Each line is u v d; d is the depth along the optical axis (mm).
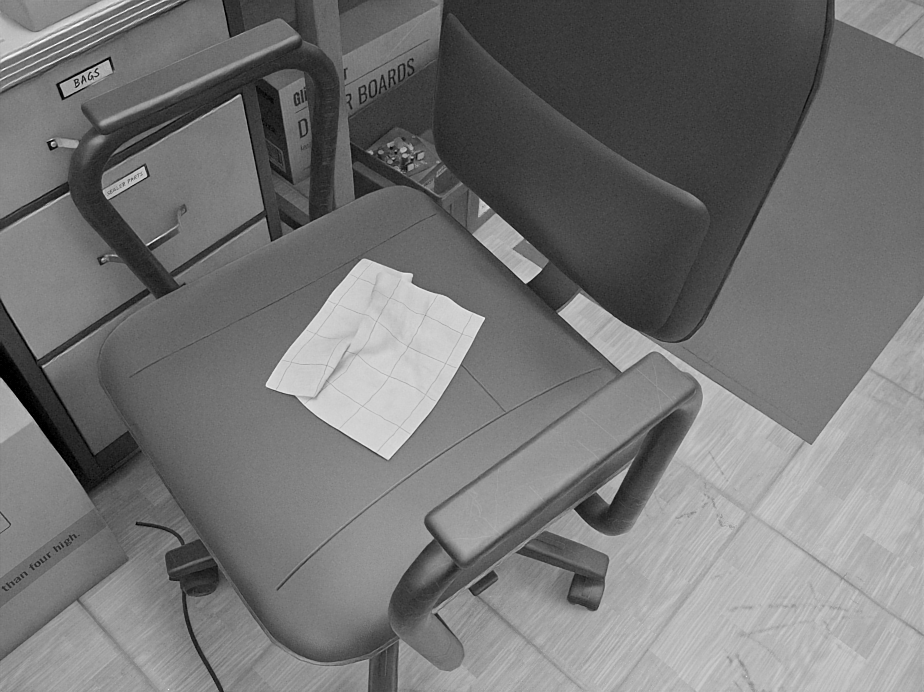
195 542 1234
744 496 1422
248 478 916
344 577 858
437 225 1155
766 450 1476
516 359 1016
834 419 1518
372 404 963
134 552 1331
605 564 1245
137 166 1061
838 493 1431
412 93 1814
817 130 1982
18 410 1013
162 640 1253
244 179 1218
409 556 875
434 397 971
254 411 959
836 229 1794
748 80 729
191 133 1098
